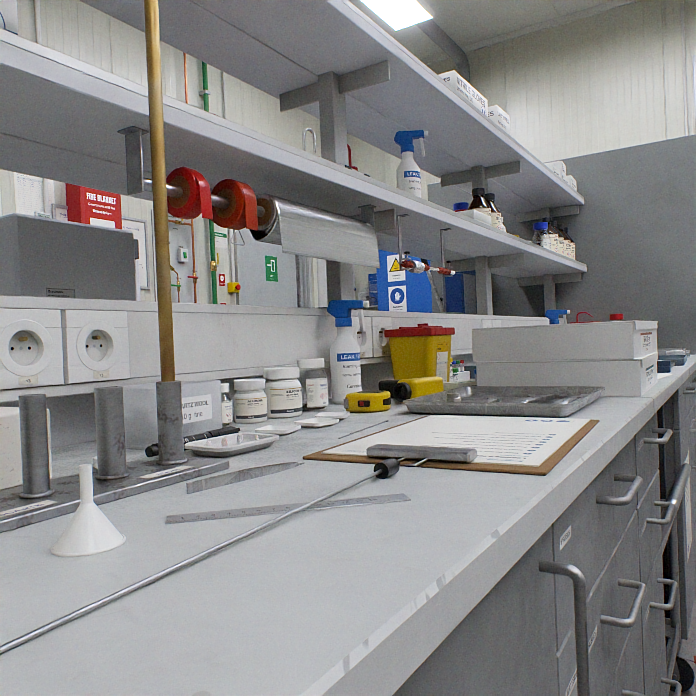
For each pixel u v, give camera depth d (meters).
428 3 4.322
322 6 1.041
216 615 0.260
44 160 0.848
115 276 1.062
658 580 1.227
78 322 0.716
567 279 2.778
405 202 1.250
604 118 4.465
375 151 5.476
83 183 0.971
